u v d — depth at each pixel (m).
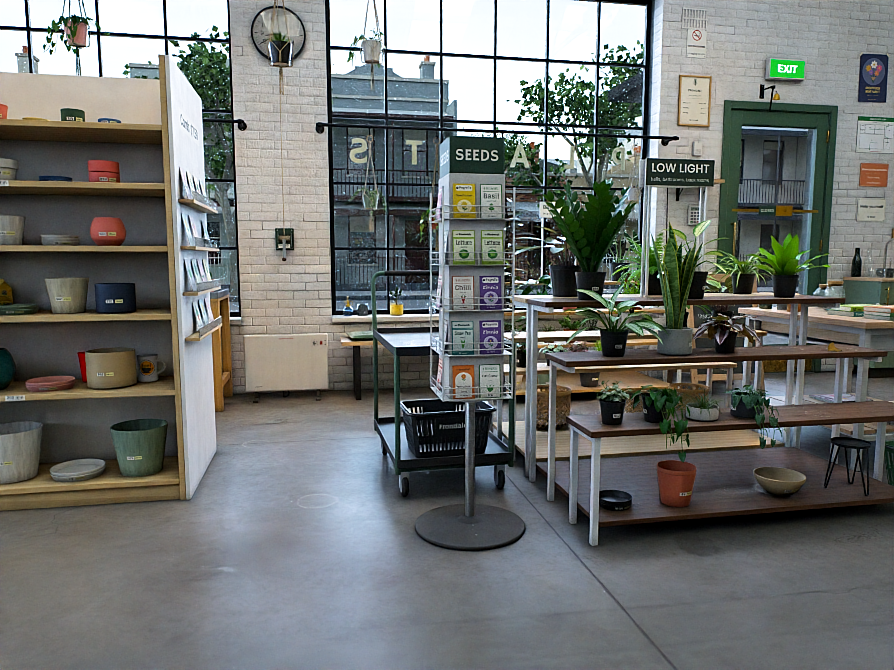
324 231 5.257
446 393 2.511
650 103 5.833
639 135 5.488
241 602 2.071
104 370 2.882
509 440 3.022
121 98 3.049
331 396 5.186
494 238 2.423
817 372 6.274
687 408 2.463
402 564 2.329
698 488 2.838
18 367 3.095
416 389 5.464
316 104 5.135
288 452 3.681
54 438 3.161
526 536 2.564
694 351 2.923
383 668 1.737
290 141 5.130
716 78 5.751
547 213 5.539
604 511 2.579
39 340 3.099
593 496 2.456
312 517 2.753
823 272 6.160
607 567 2.306
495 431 4.129
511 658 1.780
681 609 2.029
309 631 1.910
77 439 3.182
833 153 6.038
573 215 2.799
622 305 2.846
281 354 5.012
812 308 4.122
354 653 1.803
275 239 5.193
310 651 1.812
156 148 3.102
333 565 2.321
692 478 2.603
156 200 3.128
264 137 5.088
